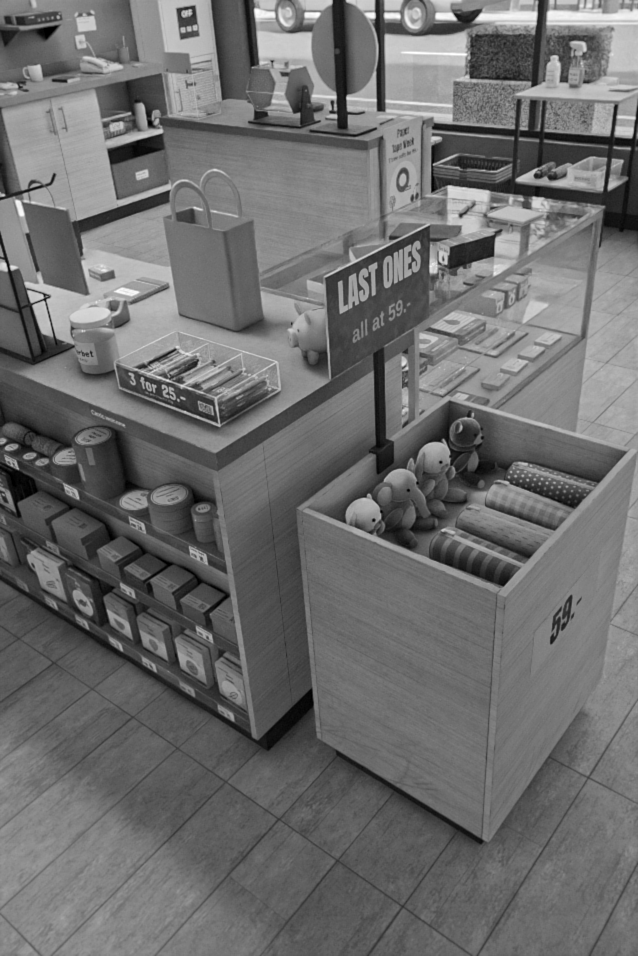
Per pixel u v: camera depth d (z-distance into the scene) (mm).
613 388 3559
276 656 1977
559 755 2059
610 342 3924
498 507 1829
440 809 1859
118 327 2107
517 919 1739
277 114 4229
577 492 1814
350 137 3703
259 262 4388
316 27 3697
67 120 5479
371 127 3786
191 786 2050
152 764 2112
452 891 1795
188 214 2084
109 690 2325
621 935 1703
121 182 6024
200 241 1975
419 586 1564
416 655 1664
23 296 1909
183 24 6162
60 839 1957
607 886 1786
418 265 1738
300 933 1742
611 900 1761
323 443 1862
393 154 3788
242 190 4234
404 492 1755
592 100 4617
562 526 1590
